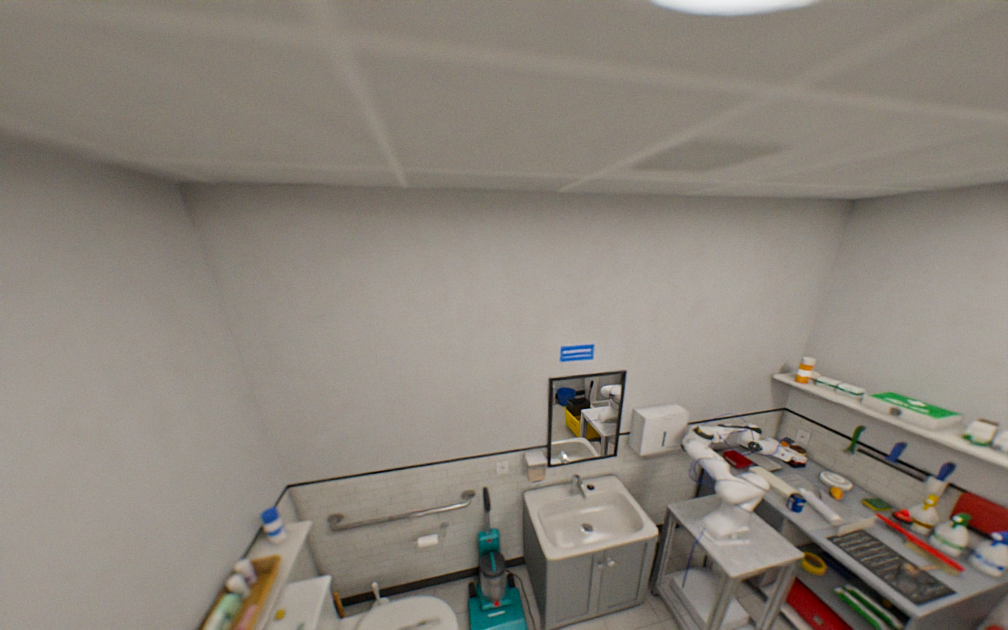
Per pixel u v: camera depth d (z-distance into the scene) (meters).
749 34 0.343
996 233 1.270
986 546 1.306
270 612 1.007
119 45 0.348
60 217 0.699
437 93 0.466
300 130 0.603
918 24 0.331
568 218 1.370
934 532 1.431
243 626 0.945
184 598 0.903
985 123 0.614
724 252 1.610
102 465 0.730
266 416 1.366
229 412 1.164
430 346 1.426
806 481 1.832
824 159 0.864
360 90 0.454
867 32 0.343
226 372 1.171
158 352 0.902
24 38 0.334
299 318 1.262
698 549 2.165
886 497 1.680
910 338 1.534
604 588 1.642
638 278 1.548
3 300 0.593
